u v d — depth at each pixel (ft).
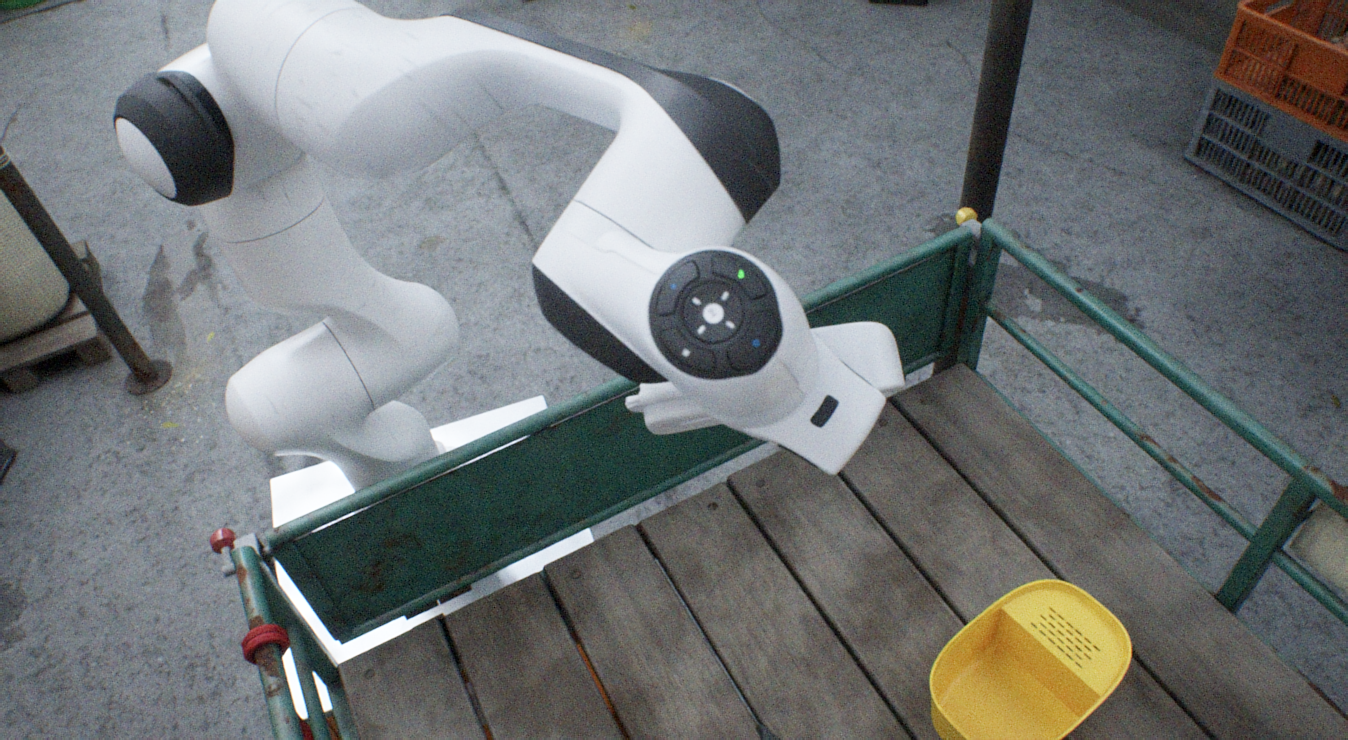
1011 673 3.266
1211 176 8.161
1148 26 9.969
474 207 8.753
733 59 10.196
